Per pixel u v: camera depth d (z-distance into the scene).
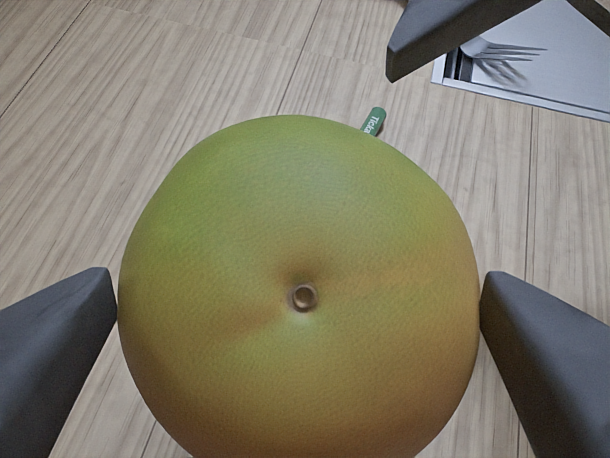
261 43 0.371
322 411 0.102
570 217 0.307
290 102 0.343
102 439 0.232
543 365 0.092
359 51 0.372
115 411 0.238
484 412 0.247
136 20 0.377
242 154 0.111
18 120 0.323
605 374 0.086
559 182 0.320
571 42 0.389
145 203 0.297
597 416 0.078
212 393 0.103
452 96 0.354
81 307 0.108
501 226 0.301
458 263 0.116
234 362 0.102
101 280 0.118
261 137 0.115
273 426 0.102
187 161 0.122
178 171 0.121
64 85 0.340
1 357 0.090
